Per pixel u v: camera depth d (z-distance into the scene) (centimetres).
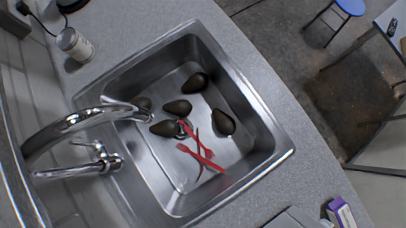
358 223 42.9
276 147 48.5
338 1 111.5
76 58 51.4
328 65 135.4
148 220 45.2
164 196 51.3
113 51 55.9
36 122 36.0
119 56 55.4
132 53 55.5
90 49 53.2
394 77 146.2
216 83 67.8
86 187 40.2
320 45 153.8
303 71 148.7
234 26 56.6
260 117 50.5
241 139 66.1
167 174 64.0
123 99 65.9
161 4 59.2
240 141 65.9
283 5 163.4
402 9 79.9
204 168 64.3
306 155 48.0
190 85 65.3
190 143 66.2
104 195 44.9
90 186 41.9
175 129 61.8
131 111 22.3
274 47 153.7
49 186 29.8
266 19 159.9
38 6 62.4
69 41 45.4
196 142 66.2
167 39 55.9
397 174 75.2
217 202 45.9
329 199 45.1
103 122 18.9
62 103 51.1
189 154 65.4
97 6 60.2
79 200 35.3
